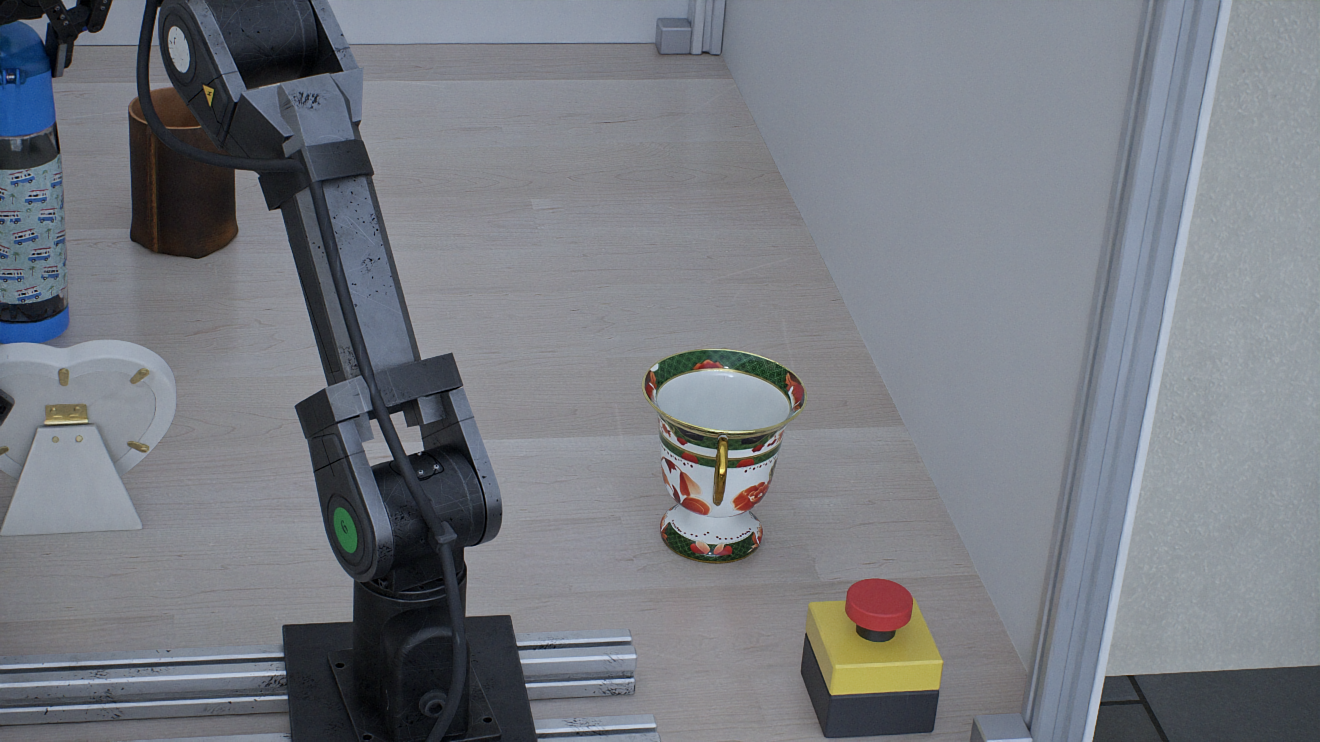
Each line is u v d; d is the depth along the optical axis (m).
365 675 1.470
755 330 1.986
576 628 1.627
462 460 1.436
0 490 1.718
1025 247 1.600
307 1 1.457
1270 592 2.995
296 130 1.406
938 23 1.768
